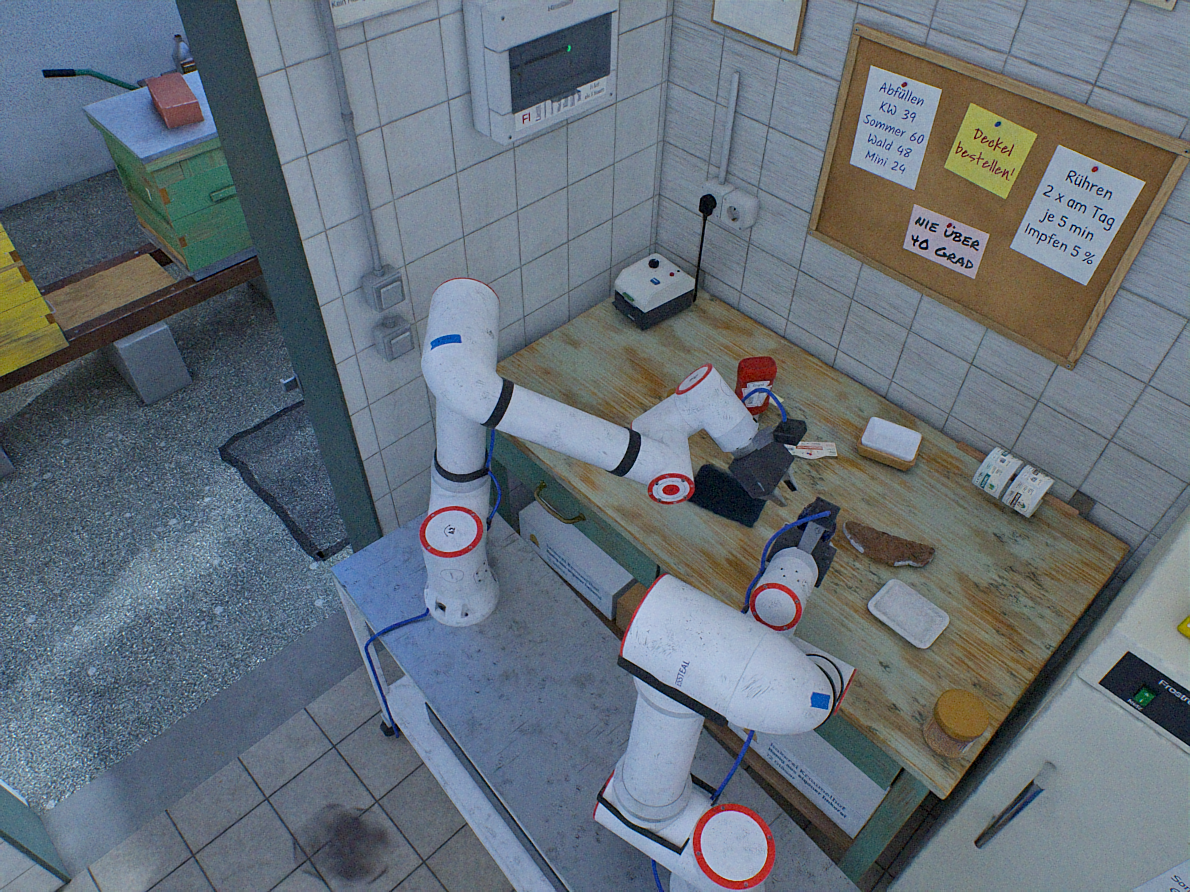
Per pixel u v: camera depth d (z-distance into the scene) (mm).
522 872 1882
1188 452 1560
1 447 2994
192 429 3069
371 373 1853
